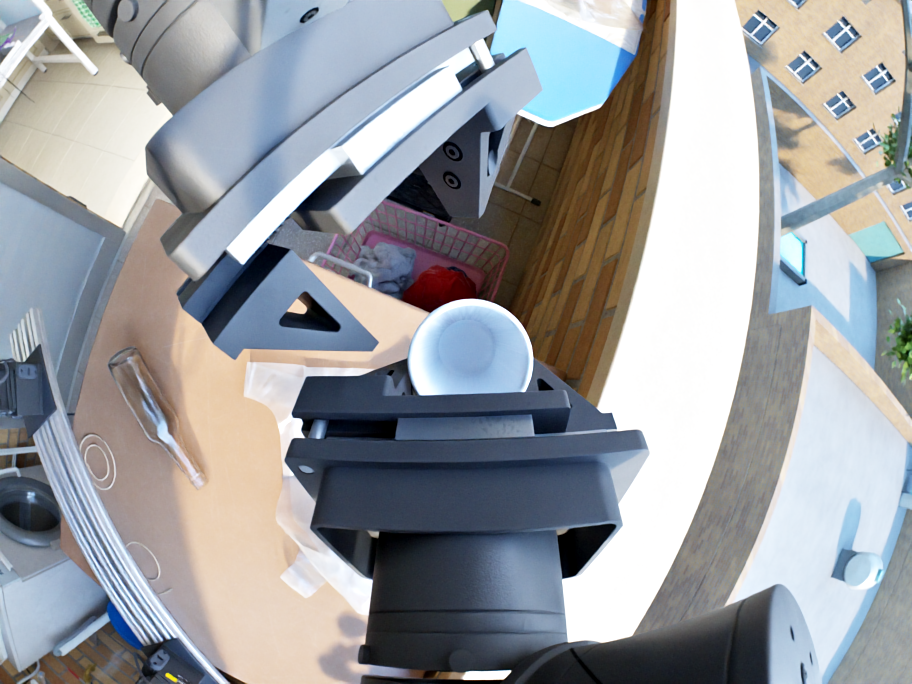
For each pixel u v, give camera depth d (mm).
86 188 1324
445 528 82
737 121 501
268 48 52
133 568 409
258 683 414
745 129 501
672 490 404
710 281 444
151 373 472
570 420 130
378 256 1264
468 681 84
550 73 628
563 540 129
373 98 68
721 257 452
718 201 465
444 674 430
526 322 1041
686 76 500
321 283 100
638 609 380
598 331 531
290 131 62
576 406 135
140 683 260
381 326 516
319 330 104
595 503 83
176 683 315
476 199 131
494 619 67
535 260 1296
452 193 136
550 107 614
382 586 81
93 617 771
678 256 443
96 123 1369
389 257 1271
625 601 380
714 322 437
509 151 1535
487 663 58
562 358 640
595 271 645
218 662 412
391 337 515
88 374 455
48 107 1340
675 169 462
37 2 573
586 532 108
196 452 466
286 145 59
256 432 481
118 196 1340
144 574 421
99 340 465
